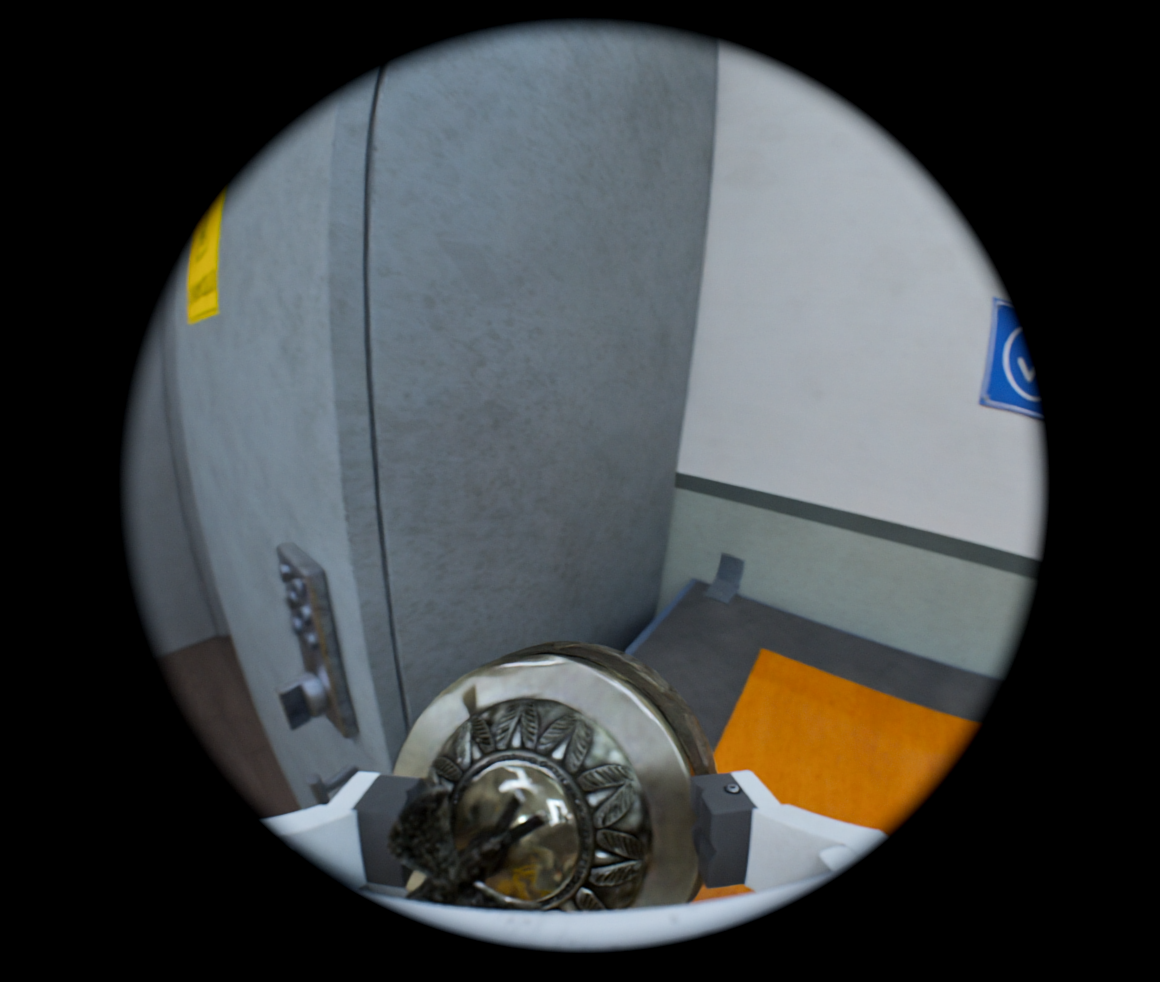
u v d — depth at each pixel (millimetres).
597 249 327
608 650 125
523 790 82
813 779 295
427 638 272
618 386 405
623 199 340
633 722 93
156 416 1272
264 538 328
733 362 535
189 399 464
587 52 257
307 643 258
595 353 359
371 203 178
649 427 487
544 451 331
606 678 99
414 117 179
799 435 506
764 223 473
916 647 466
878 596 485
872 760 308
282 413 238
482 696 103
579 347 338
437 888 59
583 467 386
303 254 185
